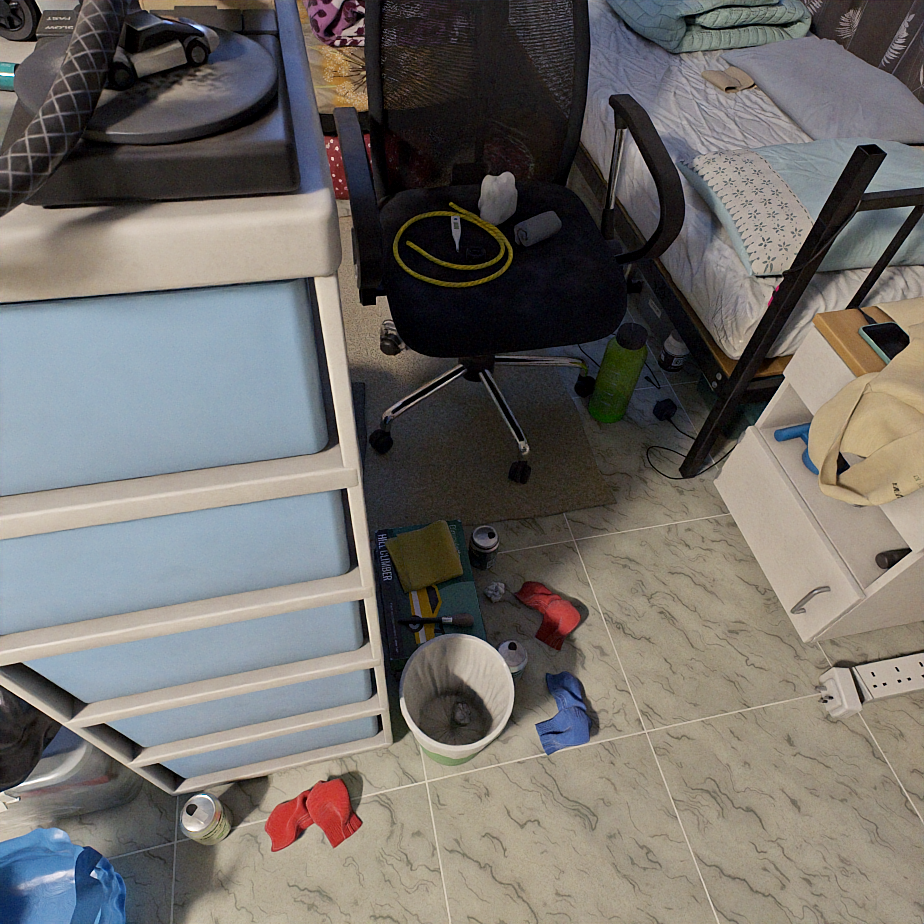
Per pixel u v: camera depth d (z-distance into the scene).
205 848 1.147
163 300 0.382
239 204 0.344
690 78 1.968
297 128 0.394
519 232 1.341
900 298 1.396
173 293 0.379
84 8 0.308
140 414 0.451
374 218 1.116
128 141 0.312
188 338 0.407
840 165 1.464
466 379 1.734
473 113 1.406
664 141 1.729
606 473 1.685
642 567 1.523
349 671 0.882
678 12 1.979
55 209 0.332
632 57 2.039
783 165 1.453
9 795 0.904
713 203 1.466
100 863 1.044
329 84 2.048
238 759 1.134
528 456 1.598
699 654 1.403
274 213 0.342
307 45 2.006
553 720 1.298
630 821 1.204
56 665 0.711
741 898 1.144
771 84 1.859
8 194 0.287
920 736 1.326
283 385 0.458
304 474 0.522
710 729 1.310
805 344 1.243
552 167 1.525
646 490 1.658
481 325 1.256
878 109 1.718
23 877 1.107
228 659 0.801
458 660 1.207
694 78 1.969
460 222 1.407
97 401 0.433
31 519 0.492
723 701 1.345
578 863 1.160
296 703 0.978
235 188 0.337
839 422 1.124
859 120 1.698
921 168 1.437
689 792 1.239
